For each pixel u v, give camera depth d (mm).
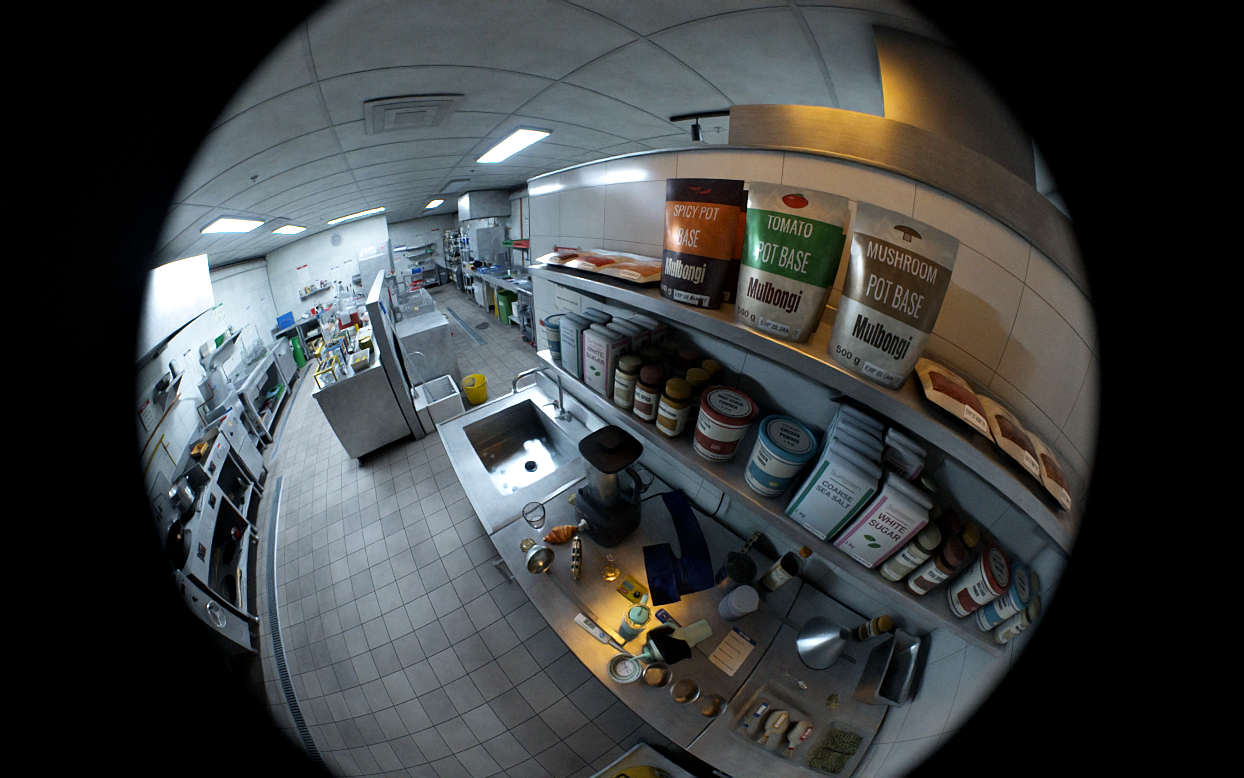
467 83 710
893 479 297
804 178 408
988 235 145
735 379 745
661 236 746
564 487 1086
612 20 403
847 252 413
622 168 733
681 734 341
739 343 415
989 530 205
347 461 1953
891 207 299
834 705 293
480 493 1020
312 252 3267
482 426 1442
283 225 1528
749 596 599
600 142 1998
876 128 266
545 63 676
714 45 489
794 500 438
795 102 737
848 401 516
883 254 229
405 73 440
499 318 5257
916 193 242
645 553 844
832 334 334
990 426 162
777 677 446
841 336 311
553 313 1354
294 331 3557
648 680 492
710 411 526
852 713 236
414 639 934
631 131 1675
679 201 429
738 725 338
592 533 857
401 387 2071
